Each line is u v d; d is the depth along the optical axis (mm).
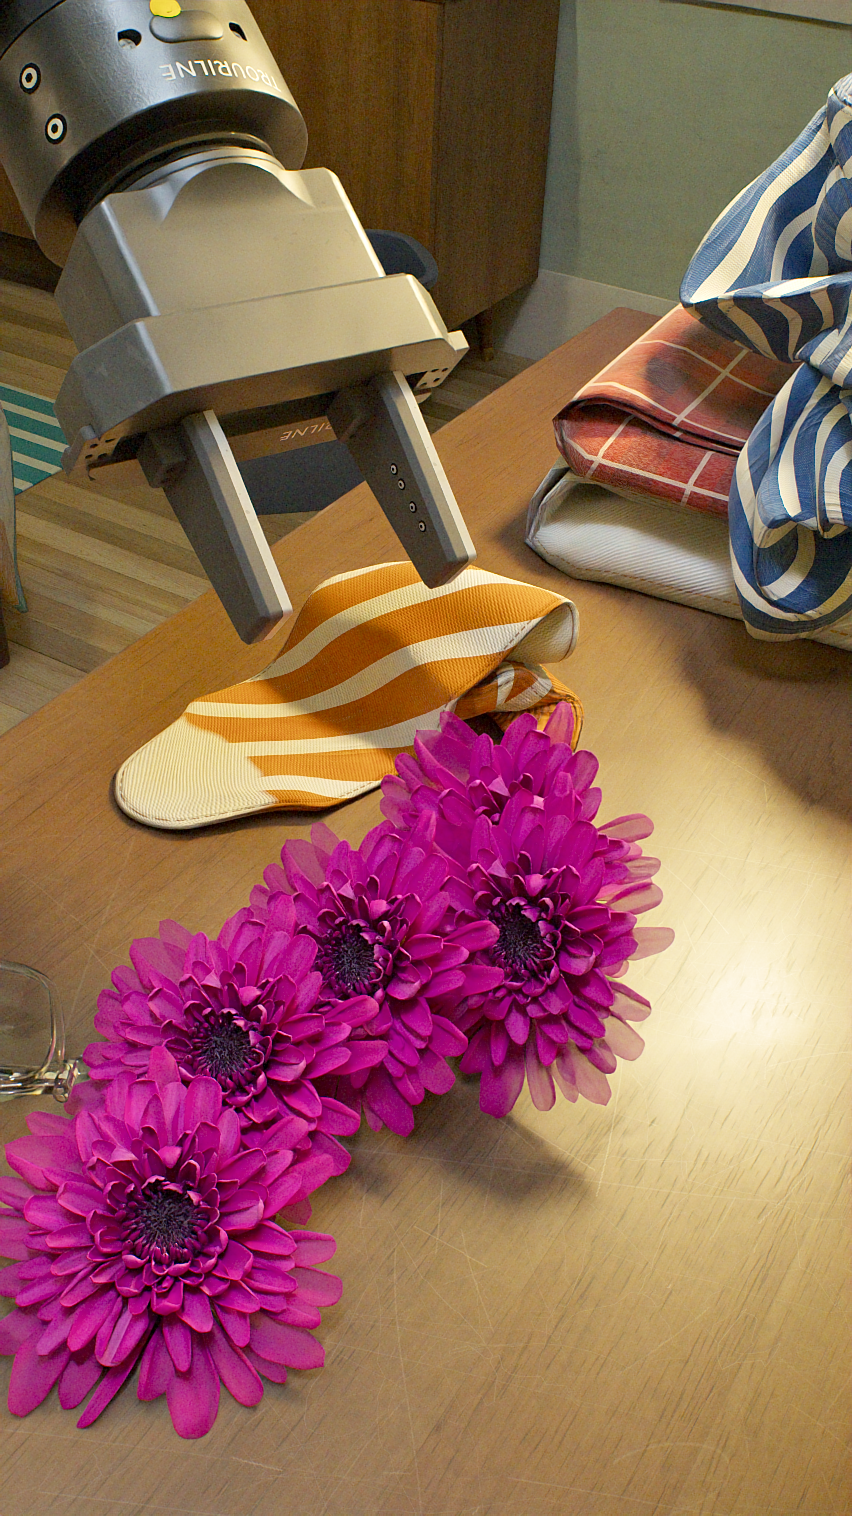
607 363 824
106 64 406
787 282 579
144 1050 400
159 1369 345
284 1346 354
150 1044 400
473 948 418
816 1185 396
